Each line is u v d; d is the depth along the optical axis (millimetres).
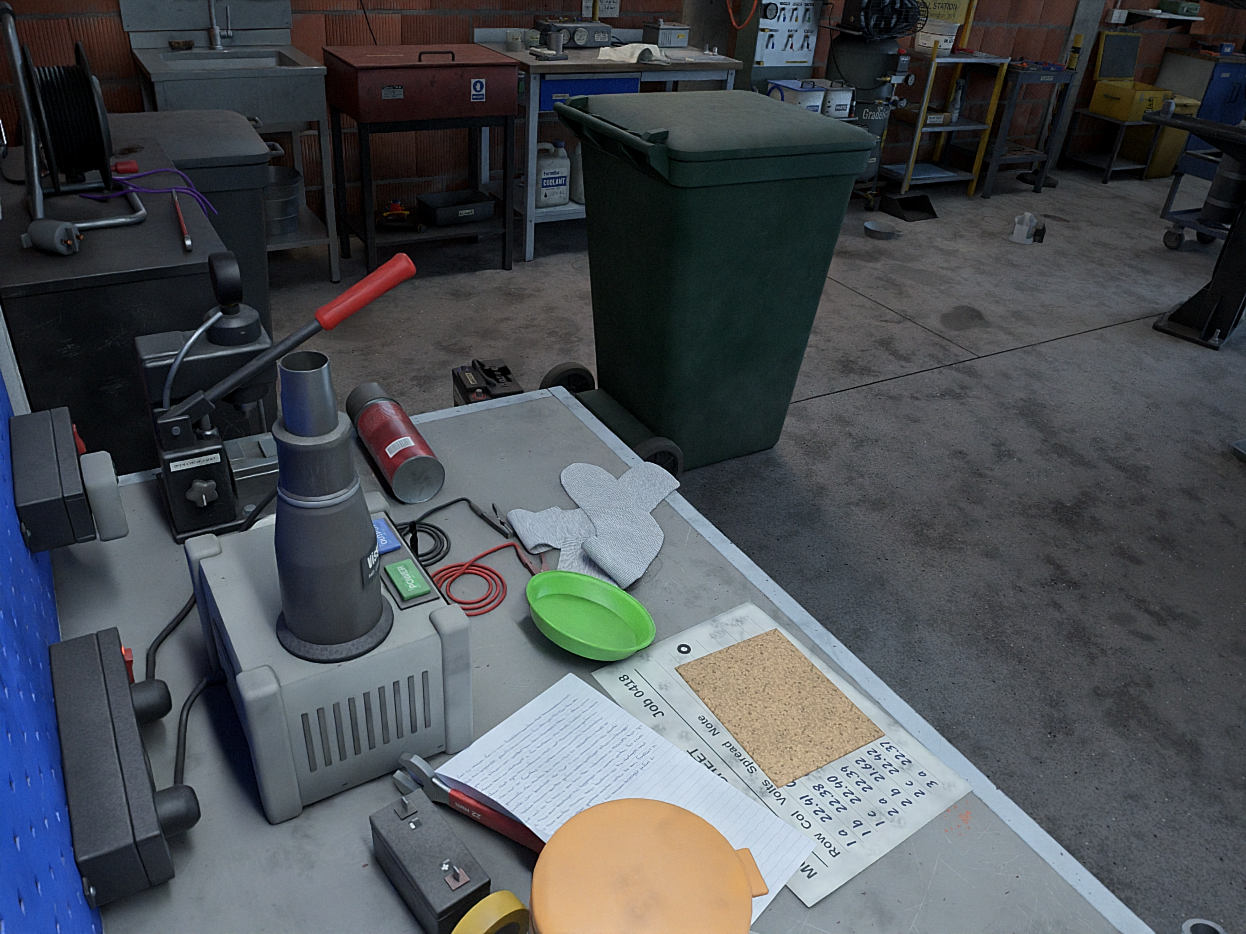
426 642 717
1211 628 2430
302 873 692
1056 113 6010
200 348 973
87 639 765
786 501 2793
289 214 3813
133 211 1709
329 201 3760
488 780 778
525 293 4011
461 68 3644
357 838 721
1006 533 2738
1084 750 2034
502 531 1066
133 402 1585
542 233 4701
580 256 4457
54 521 798
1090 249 5264
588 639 899
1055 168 6992
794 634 965
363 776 752
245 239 2449
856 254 4816
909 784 808
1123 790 1944
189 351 965
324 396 602
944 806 791
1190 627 2427
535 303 3926
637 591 1004
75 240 1488
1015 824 780
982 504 2864
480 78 3704
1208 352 4088
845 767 820
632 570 1018
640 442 2746
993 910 709
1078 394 3596
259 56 3717
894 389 3499
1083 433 3321
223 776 759
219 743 787
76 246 1493
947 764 831
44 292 1420
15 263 1461
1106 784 1955
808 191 2465
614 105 2456
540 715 844
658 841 542
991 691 2172
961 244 5122
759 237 2465
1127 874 1767
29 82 1652
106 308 1486
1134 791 1944
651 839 543
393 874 679
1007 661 2264
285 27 3826
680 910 505
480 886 641
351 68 3464
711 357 2623
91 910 610
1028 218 5188
